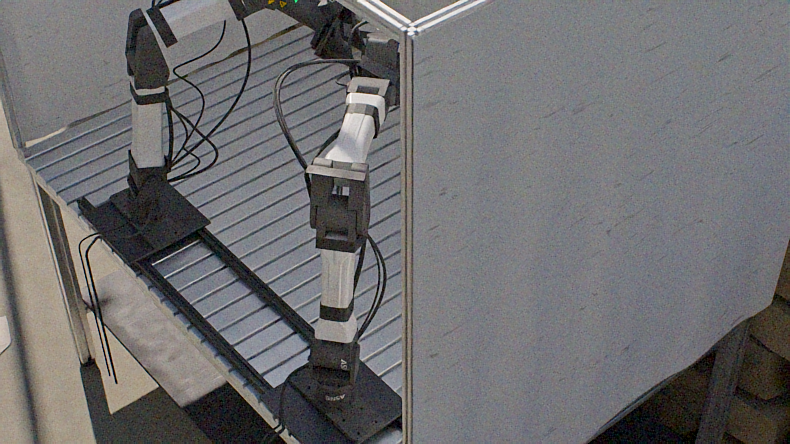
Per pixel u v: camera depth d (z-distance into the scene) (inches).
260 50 123.40
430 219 61.25
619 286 77.95
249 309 96.73
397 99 93.03
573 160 67.02
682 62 68.88
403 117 57.00
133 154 99.03
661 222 77.72
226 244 102.31
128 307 123.19
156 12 92.18
